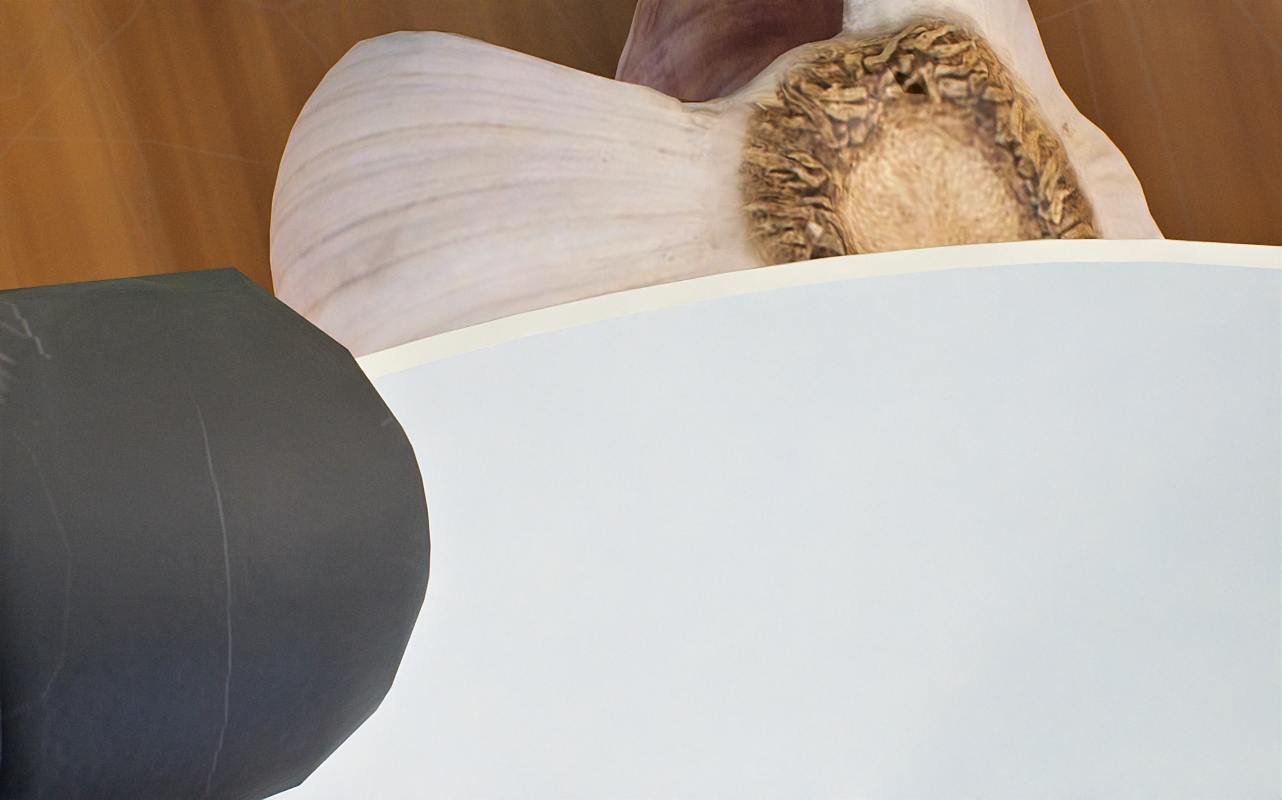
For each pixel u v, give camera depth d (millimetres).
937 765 182
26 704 82
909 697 178
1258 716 183
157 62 234
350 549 85
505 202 179
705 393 152
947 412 160
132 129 235
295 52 231
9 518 81
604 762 172
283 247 188
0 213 238
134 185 235
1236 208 215
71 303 85
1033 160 186
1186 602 177
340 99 186
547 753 169
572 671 166
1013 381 160
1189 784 186
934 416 160
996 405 161
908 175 185
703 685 171
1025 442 164
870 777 182
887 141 184
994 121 186
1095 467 167
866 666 175
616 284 177
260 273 234
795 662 173
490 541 154
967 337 156
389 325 181
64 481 82
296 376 86
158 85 234
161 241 235
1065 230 187
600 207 179
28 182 238
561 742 169
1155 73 215
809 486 162
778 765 178
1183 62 215
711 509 160
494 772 168
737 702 173
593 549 159
